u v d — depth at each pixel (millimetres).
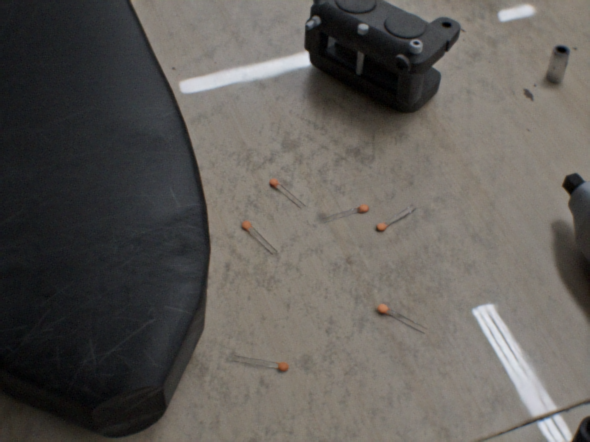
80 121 831
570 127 916
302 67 971
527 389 720
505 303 775
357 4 902
